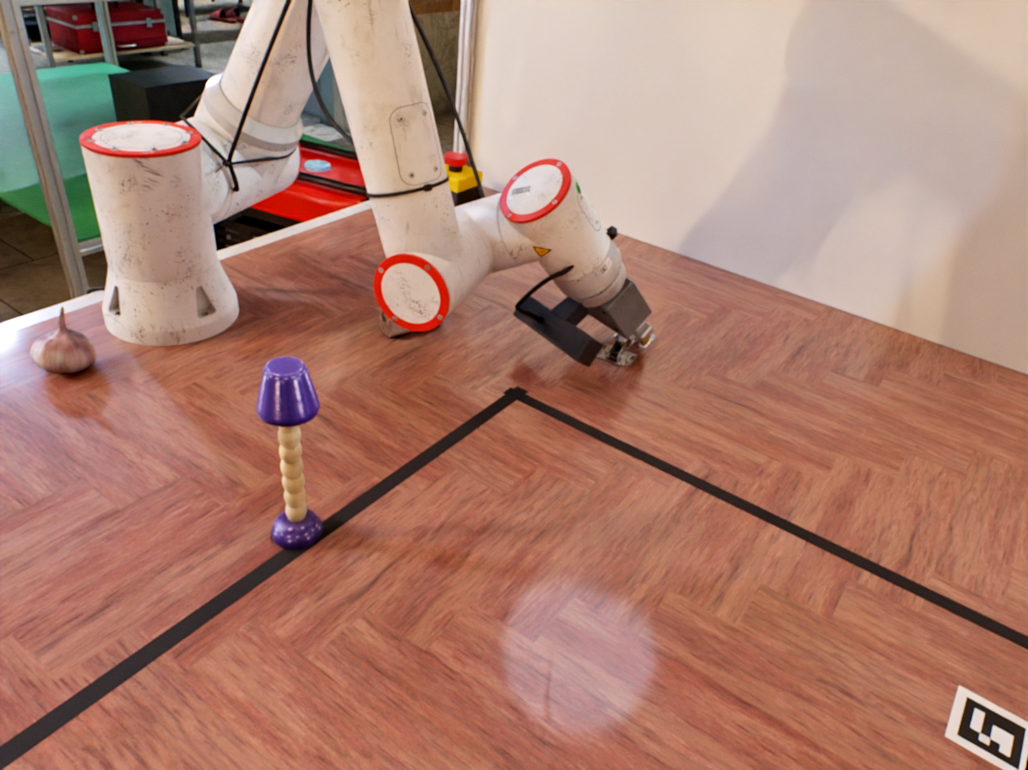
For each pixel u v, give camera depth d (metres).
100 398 0.769
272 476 0.698
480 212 0.789
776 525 0.707
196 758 0.478
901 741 0.535
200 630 0.556
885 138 0.974
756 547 0.681
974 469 0.809
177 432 0.737
